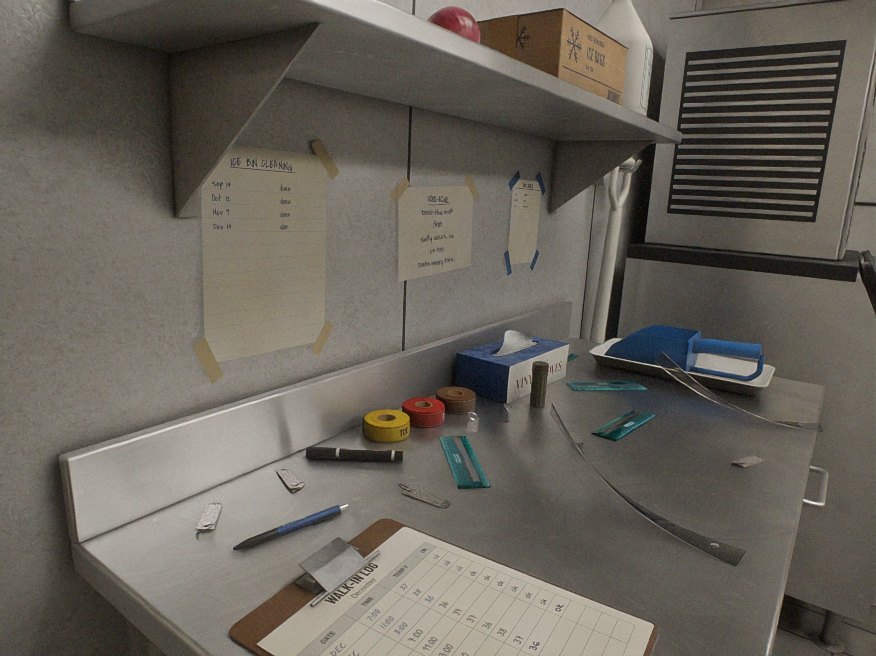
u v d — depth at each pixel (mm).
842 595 1594
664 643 507
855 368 1494
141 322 647
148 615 521
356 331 941
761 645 508
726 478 821
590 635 506
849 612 1590
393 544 626
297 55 503
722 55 1640
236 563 589
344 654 473
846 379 1510
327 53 591
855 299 1470
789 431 1004
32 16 513
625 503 742
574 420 1013
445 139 1046
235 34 528
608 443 924
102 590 578
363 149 884
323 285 858
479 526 677
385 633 499
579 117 979
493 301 1289
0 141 511
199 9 454
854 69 1471
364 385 940
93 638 660
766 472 845
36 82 525
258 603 534
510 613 530
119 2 477
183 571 573
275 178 756
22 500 576
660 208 1813
